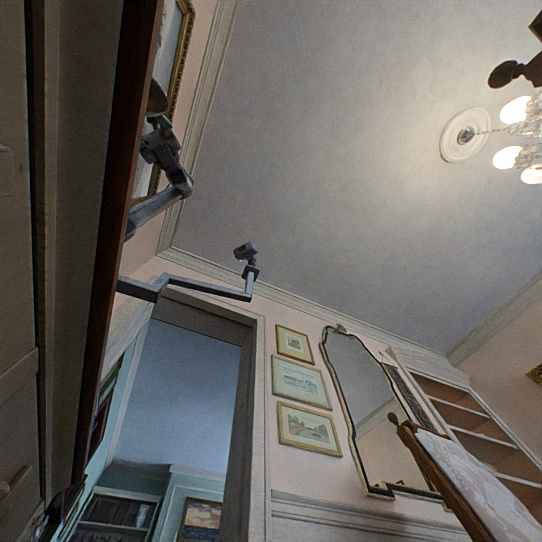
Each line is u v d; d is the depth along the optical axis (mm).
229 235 2077
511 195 1944
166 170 532
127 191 228
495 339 2500
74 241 222
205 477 4197
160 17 175
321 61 1513
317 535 837
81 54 156
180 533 3469
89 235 229
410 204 1967
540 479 1778
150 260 1906
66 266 229
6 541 353
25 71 133
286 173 1836
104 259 255
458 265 2258
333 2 1384
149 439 3701
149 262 1874
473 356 2632
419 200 1952
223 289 649
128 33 168
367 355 2085
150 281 1645
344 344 2071
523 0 1392
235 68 1524
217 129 1687
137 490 3969
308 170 1828
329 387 1542
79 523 3263
